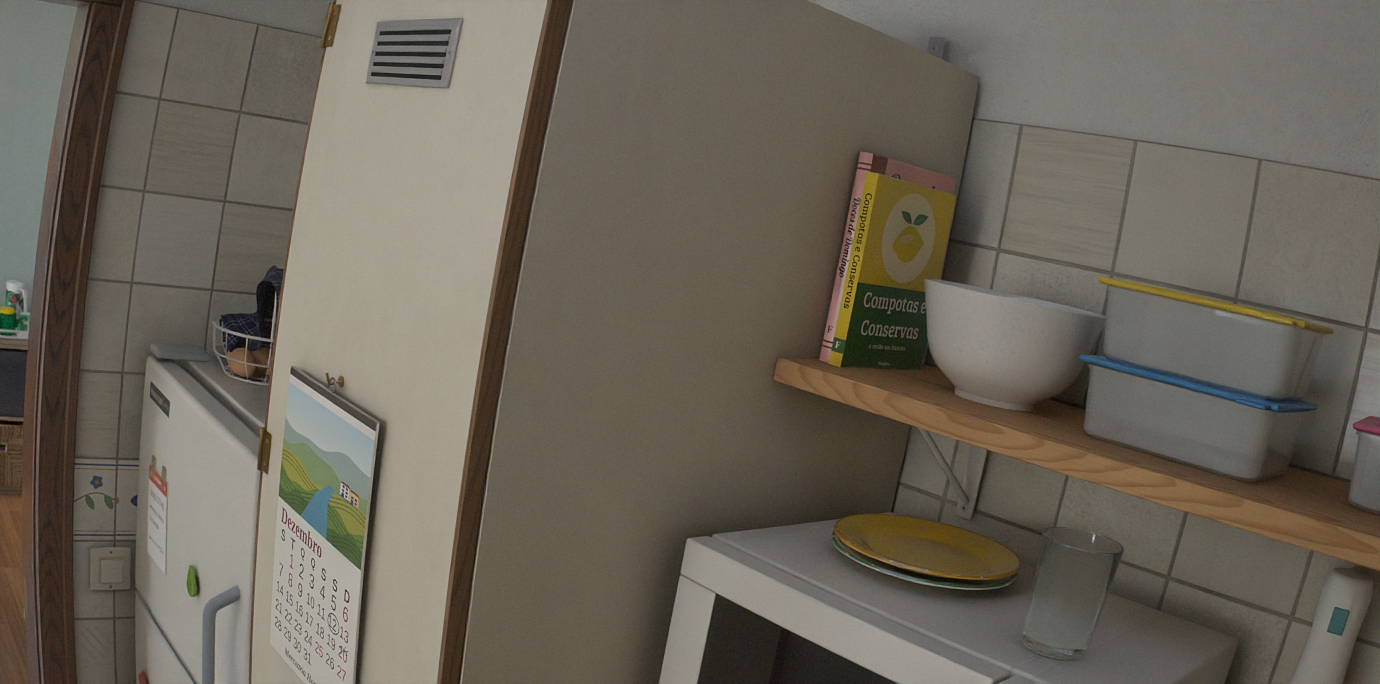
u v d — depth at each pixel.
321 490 1.031
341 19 1.111
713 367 1.043
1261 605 0.988
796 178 1.075
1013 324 0.986
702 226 0.997
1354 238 0.954
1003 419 0.962
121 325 1.564
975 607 0.947
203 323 1.675
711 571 0.990
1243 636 0.997
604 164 0.904
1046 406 1.112
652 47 0.914
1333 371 0.962
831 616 0.892
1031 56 1.240
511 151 0.854
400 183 0.977
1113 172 1.151
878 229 1.119
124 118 1.506
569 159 0.877
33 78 4.394
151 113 1.539
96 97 1.452
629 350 0.963
